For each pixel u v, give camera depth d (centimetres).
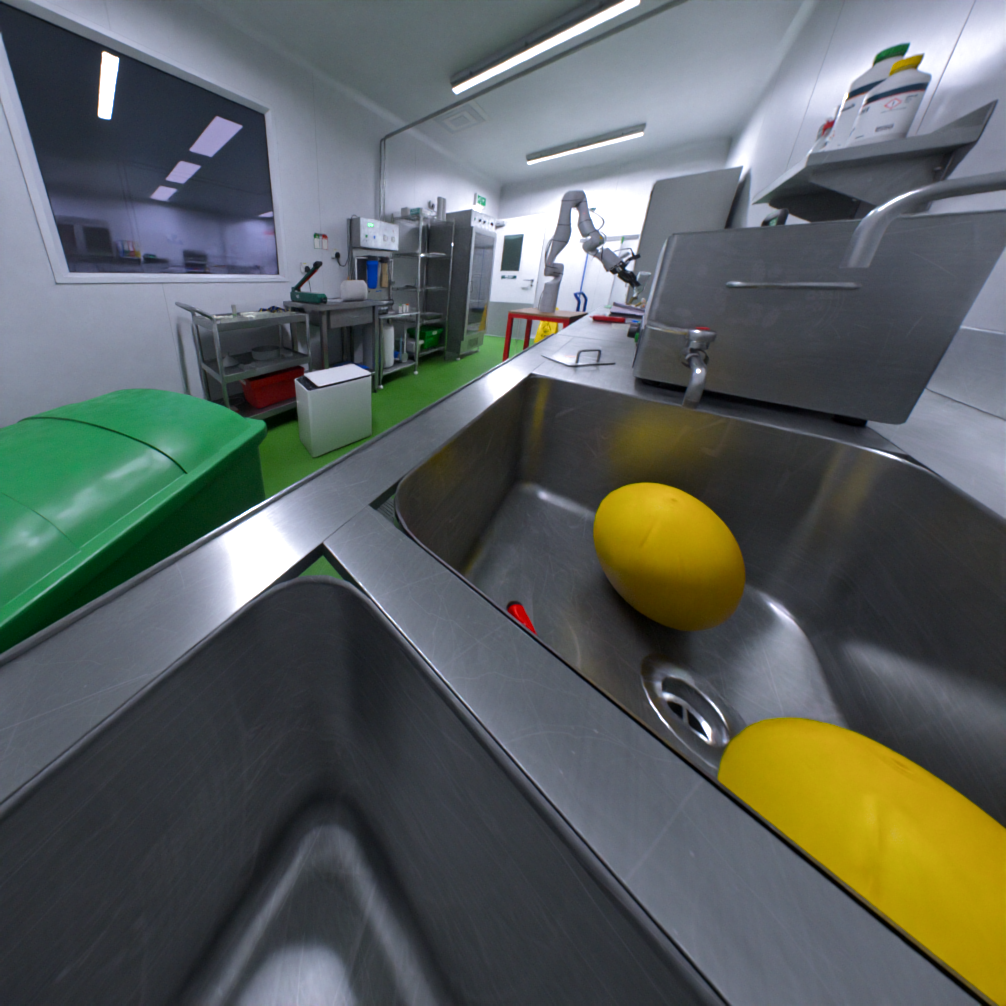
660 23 178.1
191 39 162.5
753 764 18.7
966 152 56.4
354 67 216.8
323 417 163.3
